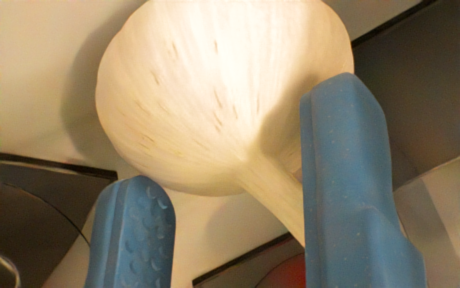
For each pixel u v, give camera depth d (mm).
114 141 183
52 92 204
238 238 278
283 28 167
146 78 168
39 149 219
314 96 158
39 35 188
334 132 149
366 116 155
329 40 176
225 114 167
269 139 171
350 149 146
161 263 179
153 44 166
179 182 182
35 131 213
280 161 174
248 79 166
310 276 134
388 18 211
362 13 207
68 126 215
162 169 180
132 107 171
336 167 144
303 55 170
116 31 193
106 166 231
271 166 167
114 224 176
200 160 173
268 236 282
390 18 211
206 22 164
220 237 275
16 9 181
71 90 205
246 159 170
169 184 186
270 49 166
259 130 169
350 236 132
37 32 187
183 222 263
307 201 144
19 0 179
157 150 175
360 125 151
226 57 164
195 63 164
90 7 185
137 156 180
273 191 163
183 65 165
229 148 170
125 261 170
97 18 188
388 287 125
